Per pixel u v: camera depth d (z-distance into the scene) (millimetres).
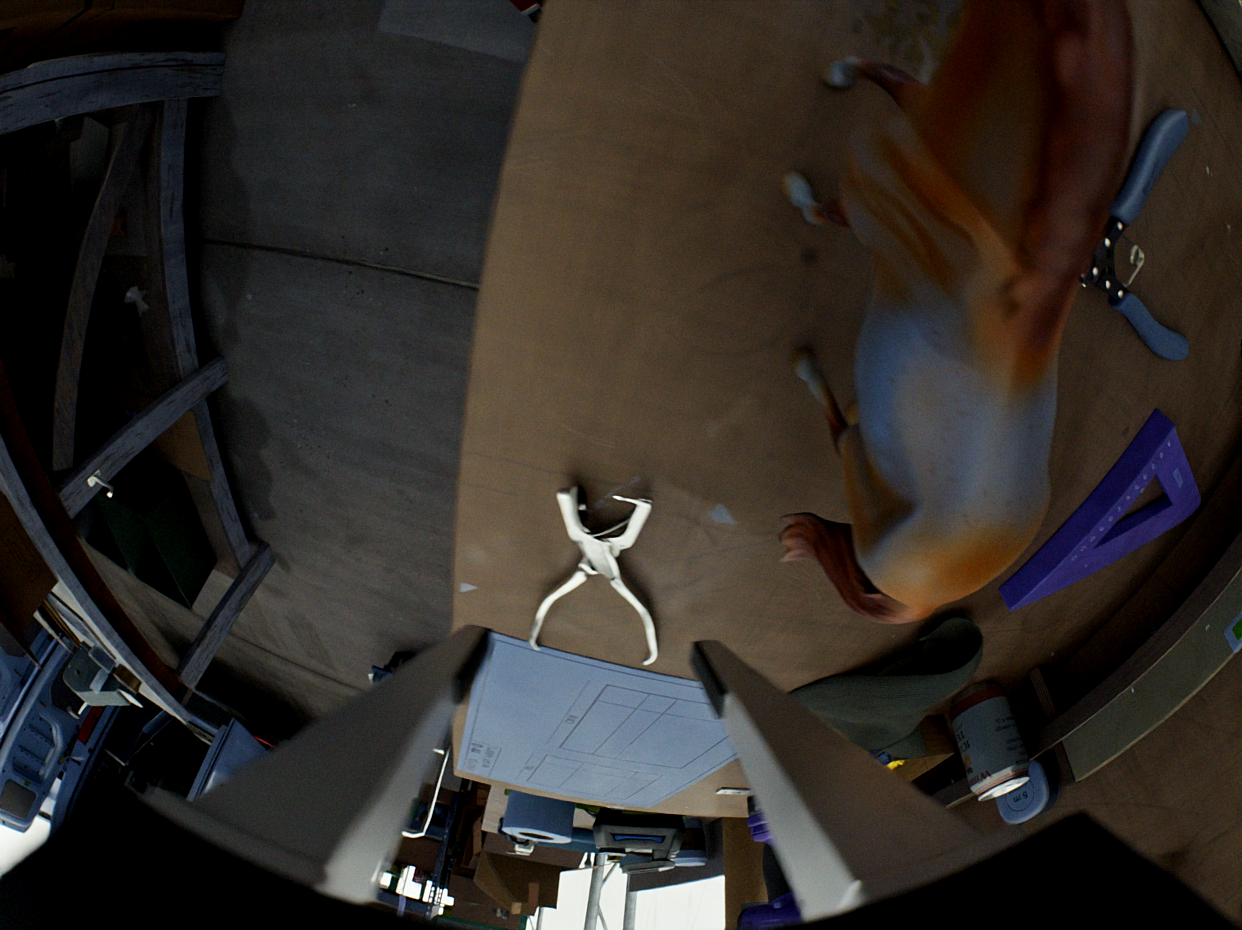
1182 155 86
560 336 197
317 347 1192
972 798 381
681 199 161
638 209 165
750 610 293
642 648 326
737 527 252
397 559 1689
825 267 170
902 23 106
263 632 2304
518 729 438
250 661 2662
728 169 153
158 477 1218
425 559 1669
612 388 210
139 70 443
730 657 117
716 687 101
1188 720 157
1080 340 165
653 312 188
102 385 1080
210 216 950
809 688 346
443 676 92
